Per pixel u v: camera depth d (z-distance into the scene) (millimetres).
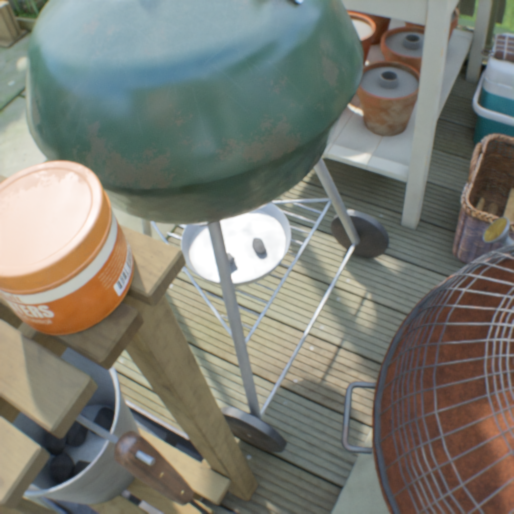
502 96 1362
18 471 308
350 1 976
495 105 1397
